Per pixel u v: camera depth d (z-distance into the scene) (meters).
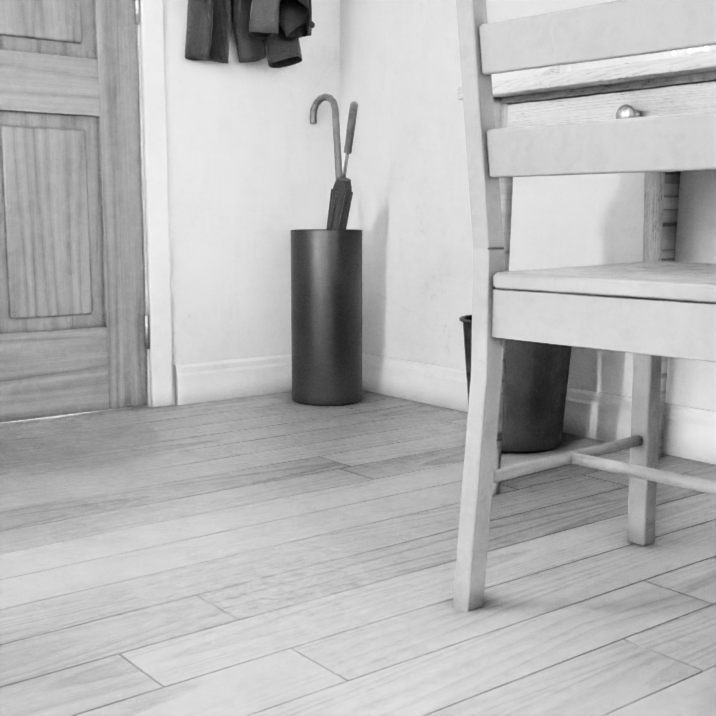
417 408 2.866
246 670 1.225
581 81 1.680
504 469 1.445
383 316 3.082
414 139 2.913
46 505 1.915
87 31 2.671
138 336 2.831
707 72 1.550
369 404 2.925
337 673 1.217
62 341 2.702
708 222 2.216
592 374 2.490
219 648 1.287
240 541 1.704
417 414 2.780
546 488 2.034
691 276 1.265
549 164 1.267
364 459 2.271
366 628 1.348
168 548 1.669
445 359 2.887
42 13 2.589
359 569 1.571
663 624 1.366
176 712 1.124
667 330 1.184
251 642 1.305
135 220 2.790
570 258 2.513
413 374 2.973
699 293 1.147
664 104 1.608
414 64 2.888
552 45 1.226
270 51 2.910
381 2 2.974
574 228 2.496
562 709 1.132
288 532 1.752
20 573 1.555
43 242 2.649
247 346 3.049
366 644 1.299
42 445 2.408
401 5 2.910
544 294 1.306
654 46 1.132
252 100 2.972
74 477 2.117
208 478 2.107
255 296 3.047
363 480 2.093
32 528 1.776
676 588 1.496
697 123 1.116
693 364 2.272
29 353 2.652
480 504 1.397
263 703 1.144
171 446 2.397
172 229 2.860
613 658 1.261
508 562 1.604
